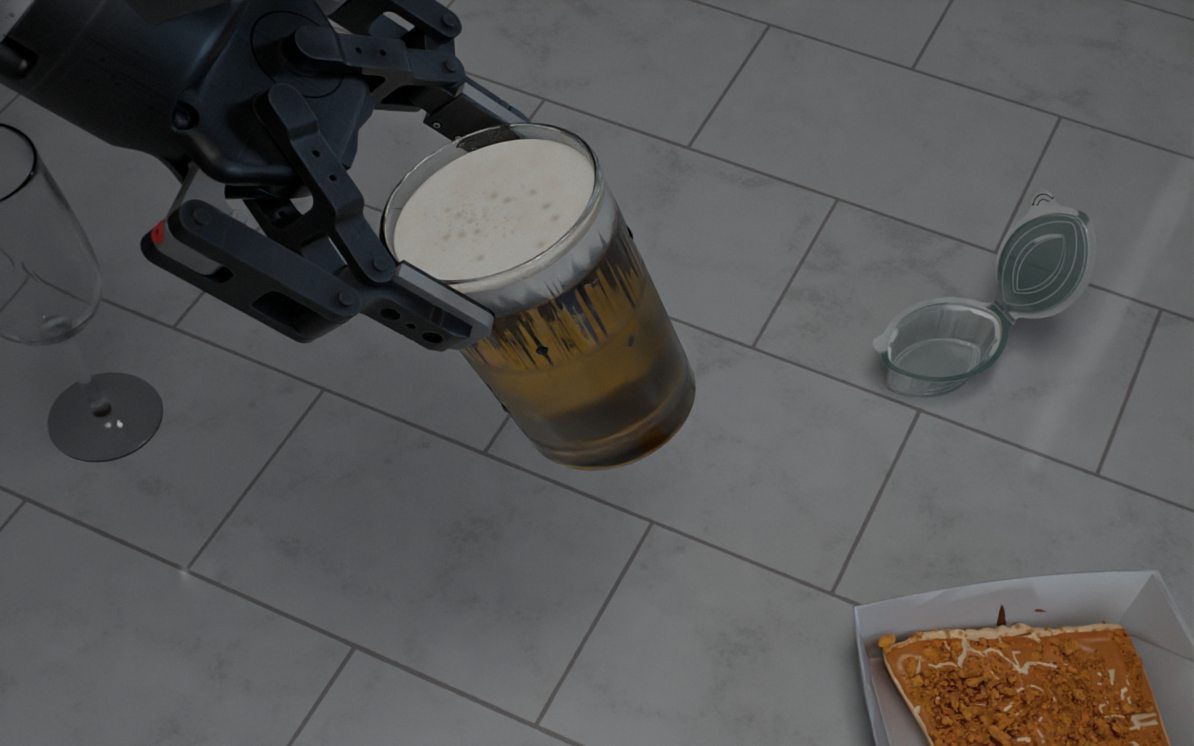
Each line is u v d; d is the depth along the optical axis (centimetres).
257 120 44.4
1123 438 79.5
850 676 71.7
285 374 81.2
